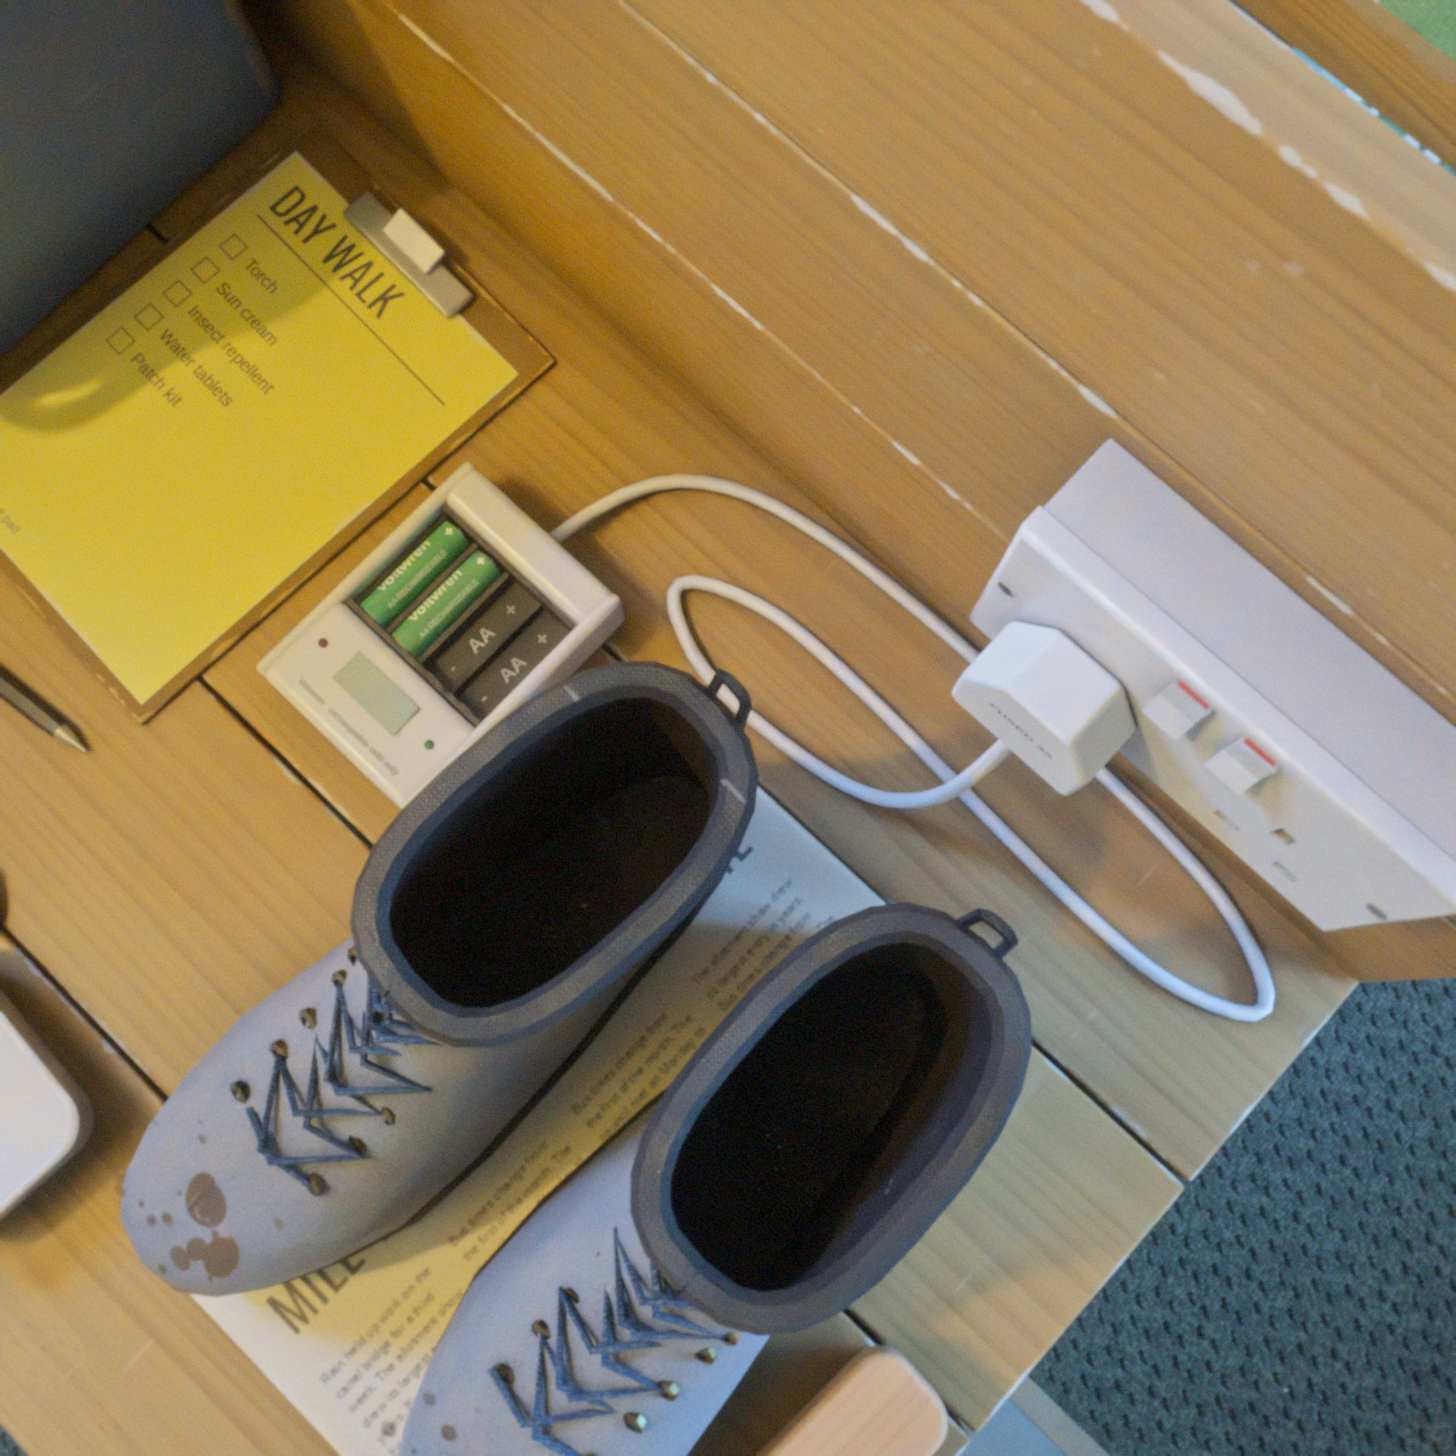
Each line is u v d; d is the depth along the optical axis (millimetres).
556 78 464
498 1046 433
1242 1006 562
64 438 613
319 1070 467
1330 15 713
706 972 560
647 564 604
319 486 608
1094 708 397
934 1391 515
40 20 516
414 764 558
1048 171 310
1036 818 582
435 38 515
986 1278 548
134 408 615
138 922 576
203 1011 569
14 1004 570
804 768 587
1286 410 313
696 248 487
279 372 618
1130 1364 1245
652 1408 451
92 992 571
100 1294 549
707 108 403
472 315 623
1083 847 580
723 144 413
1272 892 559
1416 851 355
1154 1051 564
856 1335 545
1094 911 571
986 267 359
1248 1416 1236
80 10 526
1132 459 377
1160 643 366
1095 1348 1247
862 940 403
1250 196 270
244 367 618
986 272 361
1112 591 369
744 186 424
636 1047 555
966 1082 421
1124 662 387
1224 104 258
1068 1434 1230
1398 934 497
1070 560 370
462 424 613
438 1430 473
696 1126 514
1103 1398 1240
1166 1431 1234
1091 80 278
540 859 533
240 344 620
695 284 513
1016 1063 396
